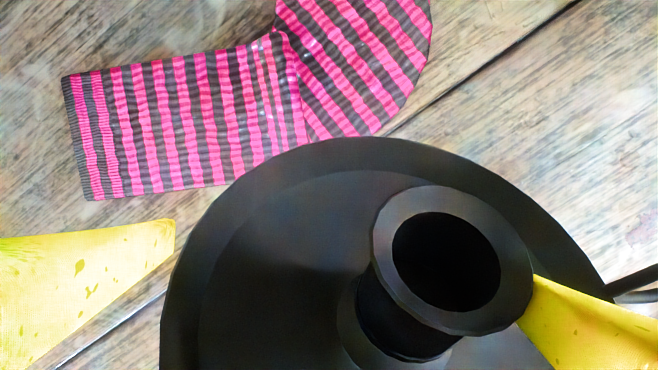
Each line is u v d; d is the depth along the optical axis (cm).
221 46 28.4
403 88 27.0
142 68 28.8
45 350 6.1
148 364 32.4
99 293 7.3
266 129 28.2
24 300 5.5
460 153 27.5
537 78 26.4
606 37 25.6
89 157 30.2
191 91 28.6
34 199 31.6
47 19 29.5
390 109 27.3
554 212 27.4
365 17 26.6
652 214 26.6
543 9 25.8
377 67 27.0
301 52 27.4
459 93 27.0
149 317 31.9
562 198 27.2
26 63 30.1
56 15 29.4
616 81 25.9
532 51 26.2
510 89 26.6
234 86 28.3
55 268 6.1
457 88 27.1
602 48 25.7
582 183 26.9
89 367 33.1
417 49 26.6
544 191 27.3
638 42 25.4
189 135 29.1
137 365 32.6
